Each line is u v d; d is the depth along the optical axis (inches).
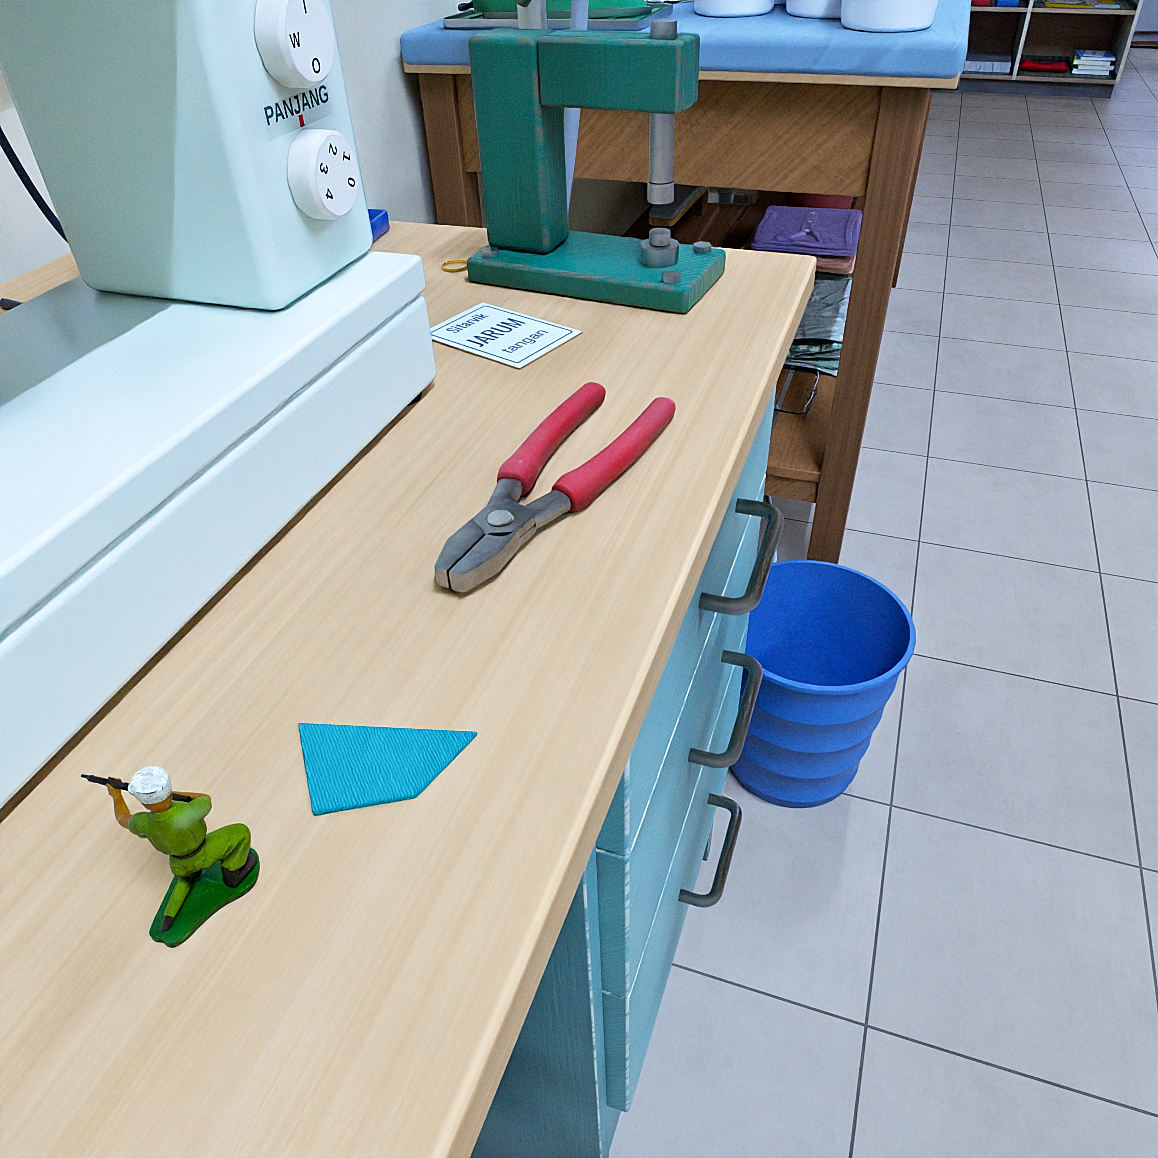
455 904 9.87
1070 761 46.82
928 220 114.11
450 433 17.96
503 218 23.55
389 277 16.86
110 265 16.14
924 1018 36.89
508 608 13.73
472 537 14.31
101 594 11.64
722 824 44.76
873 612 43.89
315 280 16.24
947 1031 36.43
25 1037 8.87
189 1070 8.58
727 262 24.73
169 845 9.35
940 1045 36.01
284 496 15.00
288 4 13.36
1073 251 103.98
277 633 13.49
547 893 9.96
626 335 21.25
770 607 46.03
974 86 171.49
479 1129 8.87
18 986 9.29
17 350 14.97
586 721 11.88
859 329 45.94
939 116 157.56
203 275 15.52
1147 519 62.94
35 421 12.94
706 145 43.29
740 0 42.28
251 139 13.94
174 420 12.77
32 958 9.54
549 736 11.71
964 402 76.95
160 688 12.68
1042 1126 33.49
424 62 44.27
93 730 12.10
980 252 104.66
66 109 14.34
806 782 43.43
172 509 12.60
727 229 86.22
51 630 10.99
